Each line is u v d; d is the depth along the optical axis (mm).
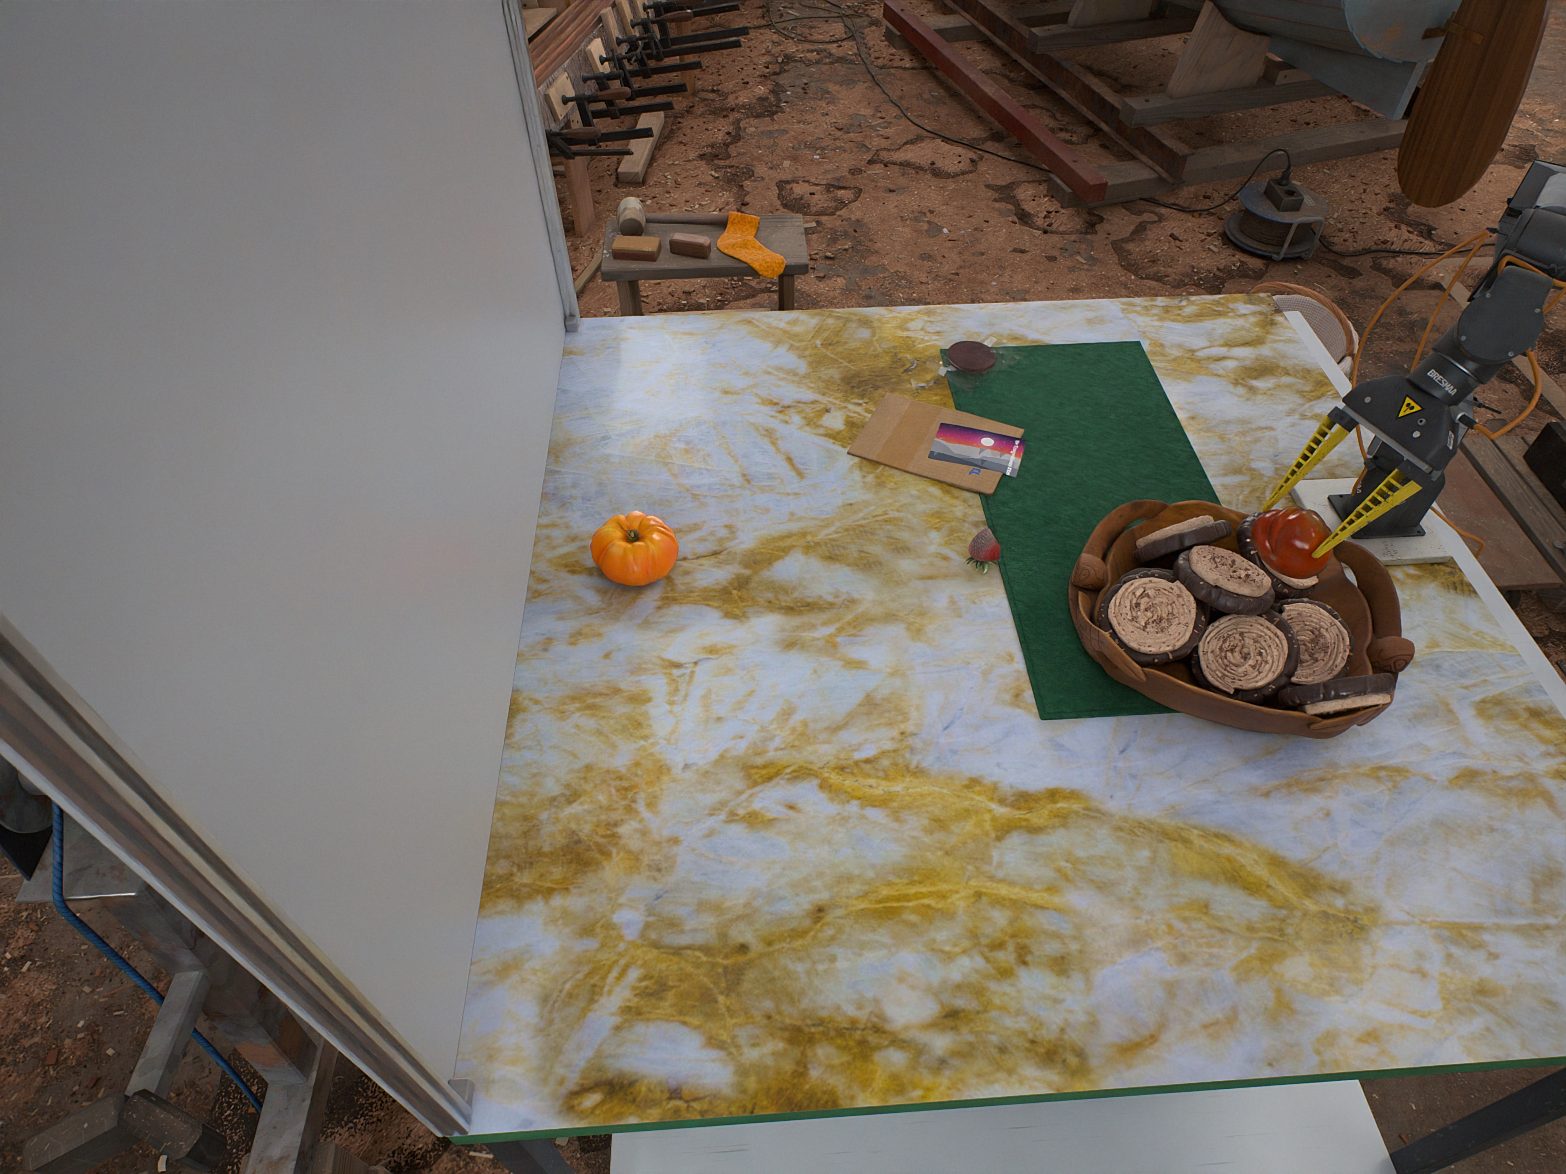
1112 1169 1352
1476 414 2788
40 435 384
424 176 882
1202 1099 1410
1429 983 894
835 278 3253
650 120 3936
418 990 767
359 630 686
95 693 409
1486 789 1025
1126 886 955
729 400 1451
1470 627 1168
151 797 415
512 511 1150
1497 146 3016
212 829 491
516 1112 823
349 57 719
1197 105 3578
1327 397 1456
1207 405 1444
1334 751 1055
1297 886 955
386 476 752
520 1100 829
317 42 664
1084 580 1120
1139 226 3477
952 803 1014
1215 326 1576
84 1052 1665
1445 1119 1599
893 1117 1395
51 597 386
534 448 1288
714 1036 863
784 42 4571
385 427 755
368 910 678
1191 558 1054
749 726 1075
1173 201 3596
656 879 959
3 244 370
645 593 1202
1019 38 4225
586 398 1454
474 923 922
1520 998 885
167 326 473
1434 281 3243
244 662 530
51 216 397
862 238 3422
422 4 900
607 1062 849
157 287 467
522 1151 907
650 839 987
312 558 618
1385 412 918
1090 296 3184
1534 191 998
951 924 930
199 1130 953
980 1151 1366
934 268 3294
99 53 432
